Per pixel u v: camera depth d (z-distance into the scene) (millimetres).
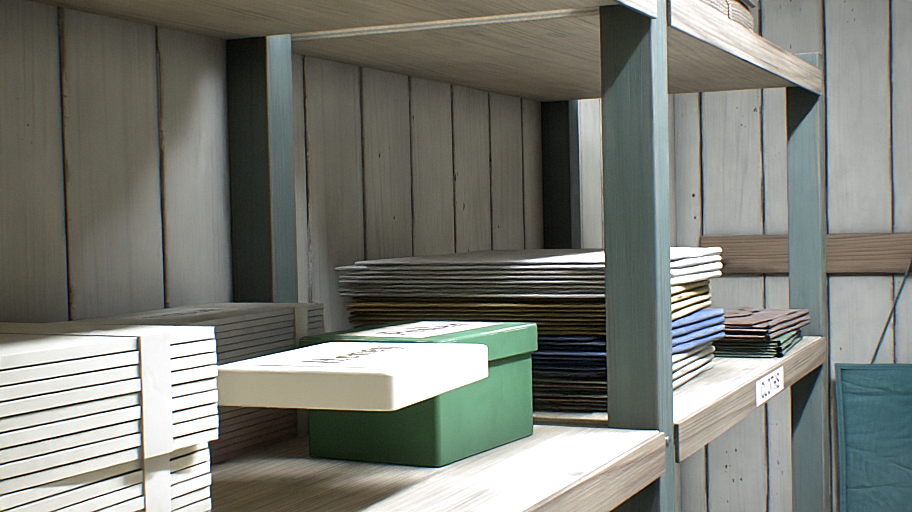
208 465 715
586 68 1522
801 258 1817
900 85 2487
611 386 1077
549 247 1966
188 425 679
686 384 1340
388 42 1257
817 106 1800
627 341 1070
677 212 2671
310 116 1355
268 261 1206
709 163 2641
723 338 1575
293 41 1238
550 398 1182
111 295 1067
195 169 1173
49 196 1002
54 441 596
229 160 1221
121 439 634
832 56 2536
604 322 1169
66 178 1021
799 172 1813
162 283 1128
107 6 1012
